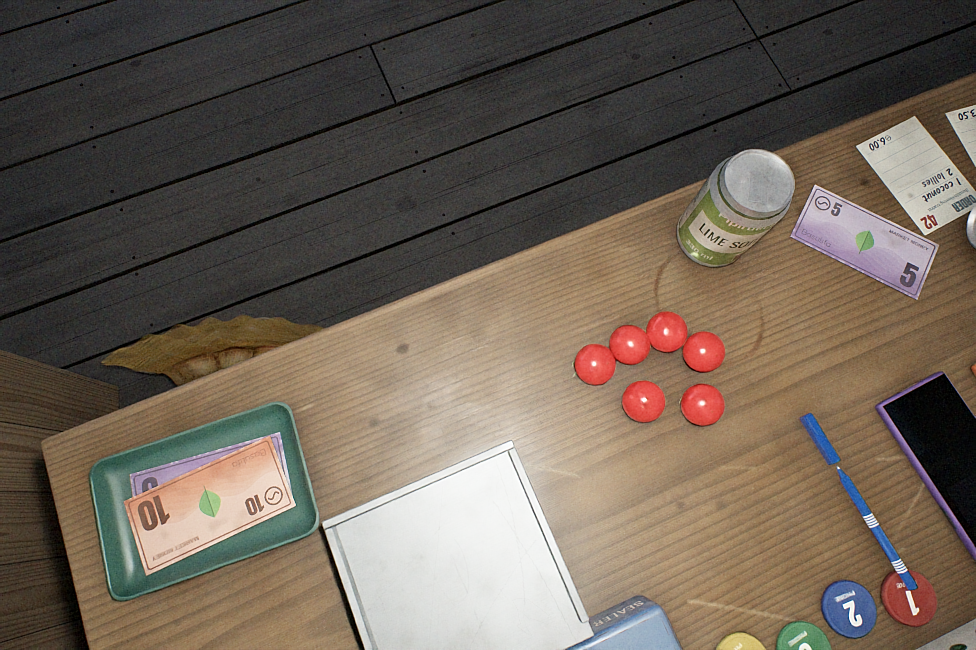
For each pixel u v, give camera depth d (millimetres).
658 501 528
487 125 1631
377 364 556
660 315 539
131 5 1711
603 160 1606
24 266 1504
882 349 568
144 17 1701
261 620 499
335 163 1593
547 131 1626
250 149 1598
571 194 1580
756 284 582
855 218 601
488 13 1723
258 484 522
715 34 1718
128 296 1488
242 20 1709
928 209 606
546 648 438
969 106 638
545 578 450
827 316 575
